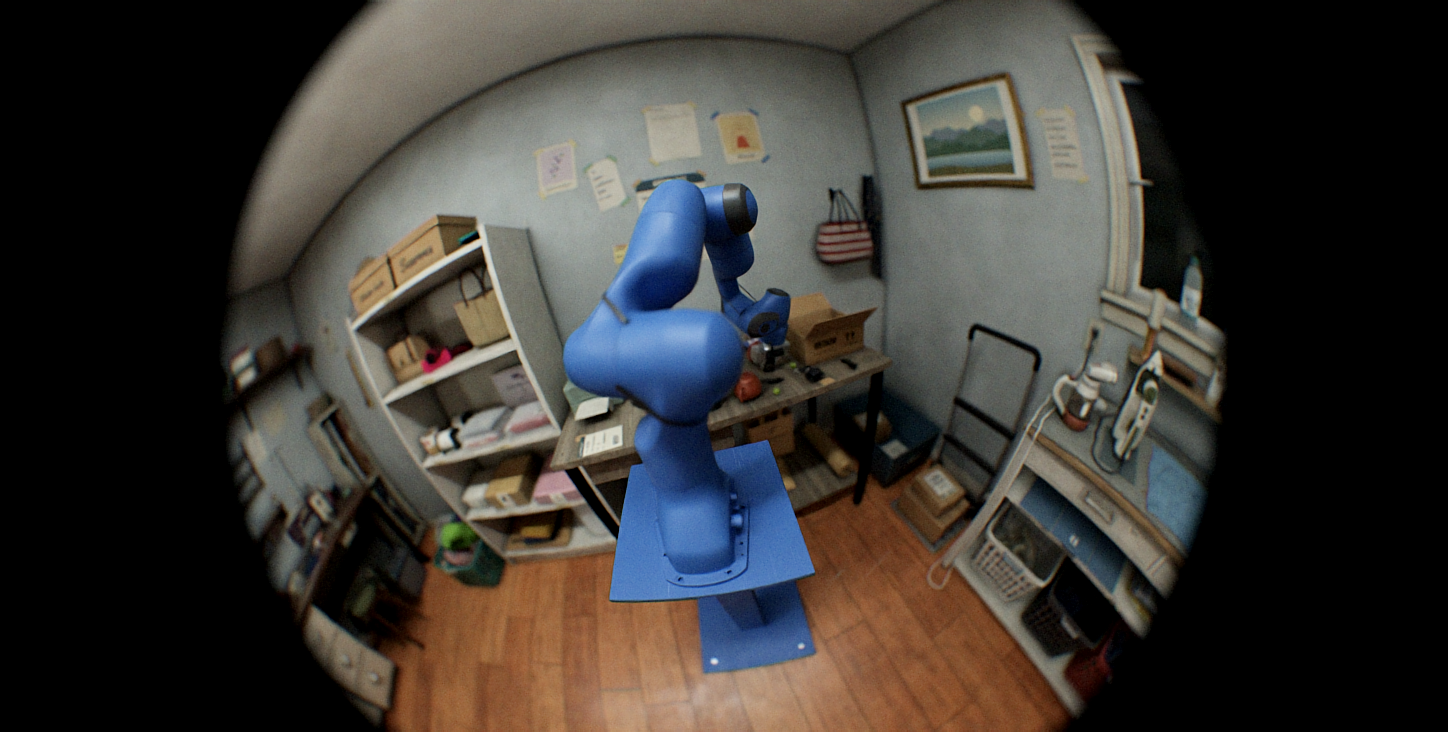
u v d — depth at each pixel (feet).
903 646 1.926
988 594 1.815
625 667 2.271
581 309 3.800
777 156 3.624
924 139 2.755
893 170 3.674
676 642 2.671
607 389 1.078
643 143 3.119
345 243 1.709
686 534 1.222
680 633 2.802
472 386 3.544
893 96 2.792
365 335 1.857
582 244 3.462
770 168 3.682
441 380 3.315
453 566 2.836
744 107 3.191
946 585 2.428
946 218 3.110
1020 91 0.968
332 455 1.869
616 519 3.800
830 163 3.833
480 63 1.367
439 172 2.243
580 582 3.591
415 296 2.526
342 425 2.403
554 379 3.249
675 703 1.798
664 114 2.997
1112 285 0.927
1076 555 0.751
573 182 3.079
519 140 2.558
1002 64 0.911
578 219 3.311
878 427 5.203
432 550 3.605
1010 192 1.919
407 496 3.816
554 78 2.275
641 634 2.786
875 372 2.991
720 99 3.066
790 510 1.525
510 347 2.531
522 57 1.720
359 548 1.815
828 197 4.067
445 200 2.477
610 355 1.000
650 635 2.774
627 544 1.455
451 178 2.378
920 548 3.146
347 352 2.349
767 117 3.325
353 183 1.321
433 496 4.063
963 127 2.046
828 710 1.456
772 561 1.249
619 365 0.988
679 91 2.885
